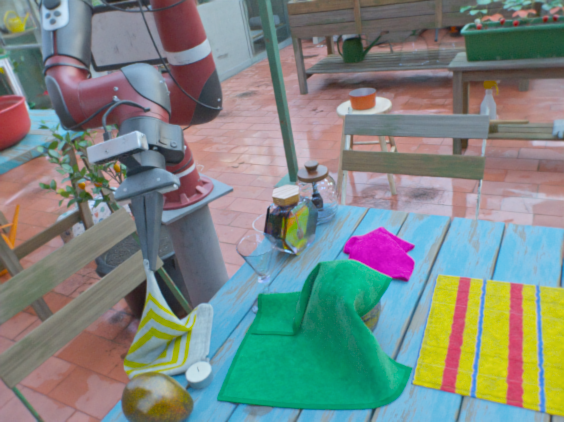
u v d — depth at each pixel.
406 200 2.516
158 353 0.816
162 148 0.798
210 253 1.550
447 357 0.691
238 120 4.152
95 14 1.235
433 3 3.587
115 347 1.915
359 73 4.800
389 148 3.123
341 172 2.644
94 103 0.826
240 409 0.675
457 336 0.721
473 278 0.826
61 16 0.881
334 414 0.643
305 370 0.712
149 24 1.219
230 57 5.567
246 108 4.418
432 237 0.952
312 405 0.658
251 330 0.805
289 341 0.769
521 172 2.572
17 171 3.947
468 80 2.549
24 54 5.279
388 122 1.363
